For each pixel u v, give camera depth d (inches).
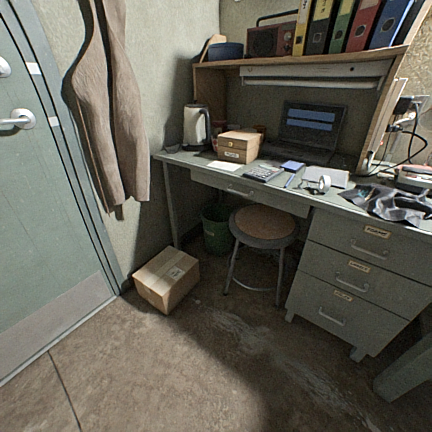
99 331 40.03
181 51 40.01
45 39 23.86
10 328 31.28
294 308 36.66
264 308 44.17
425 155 33.29
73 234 35.10
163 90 40.05
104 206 38.28
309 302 33.81
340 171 31.65
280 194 28.06
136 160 34.10
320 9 26.14
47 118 26.98
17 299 30.77
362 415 28.92
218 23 44.97
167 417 28.94
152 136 41.82
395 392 28.52
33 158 27.11
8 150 24.82
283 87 43.15
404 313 24.50
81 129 30.77
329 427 27.89
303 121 42.25
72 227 34.61
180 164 38.19
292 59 30.19
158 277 43.58
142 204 45.44
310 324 40.33
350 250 25.77
